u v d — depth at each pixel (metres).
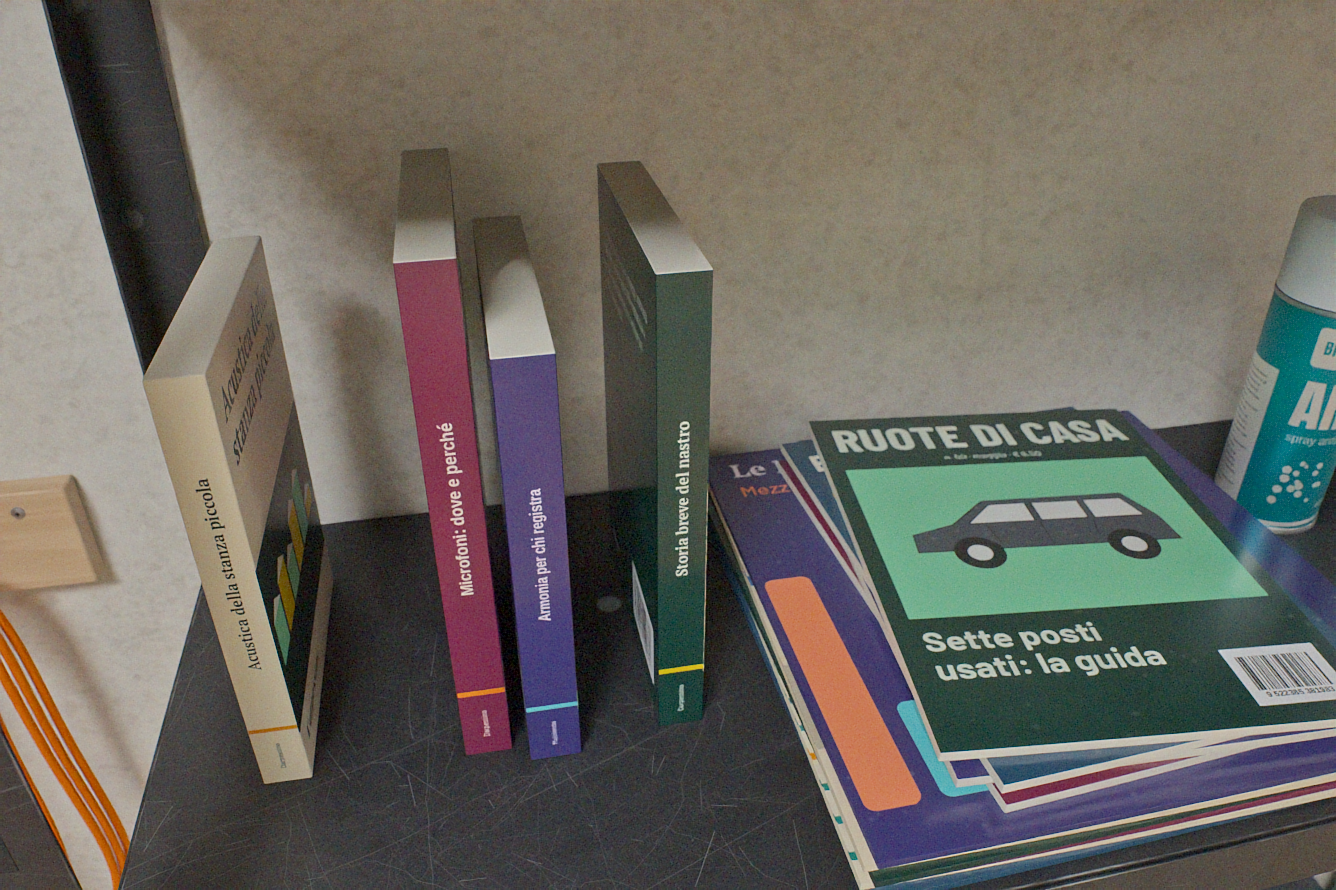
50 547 0.602
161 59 0.493
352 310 0.586
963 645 0.478
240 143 0.527
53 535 0.599
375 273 0.578
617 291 0.477
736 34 0.551
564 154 0.565
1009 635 0.483
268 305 0.487
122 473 0.608
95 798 0.733
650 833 0.442
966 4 0.567
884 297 0.653
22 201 0.519
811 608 0.535
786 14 0.550
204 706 0.506
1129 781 0.434
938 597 0.508
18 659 0.659
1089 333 0.699
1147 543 0.545
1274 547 0.577
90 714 0.694
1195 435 0.733
